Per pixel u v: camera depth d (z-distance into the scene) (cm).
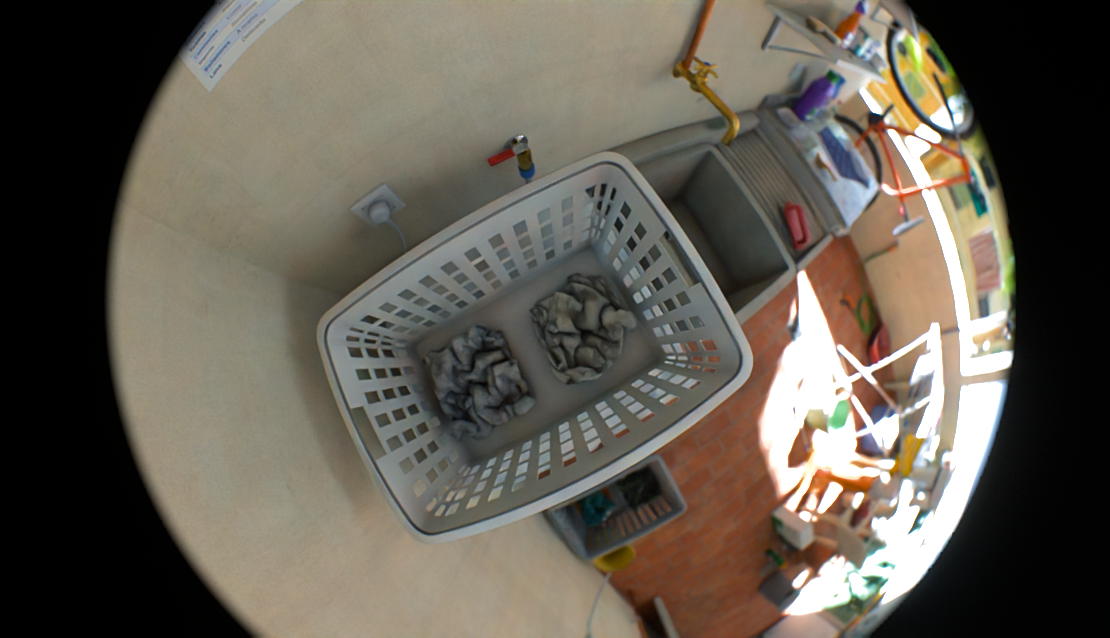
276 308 34.8
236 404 18.4
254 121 13.9
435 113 33.5
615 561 105.8
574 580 80.4
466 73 29.6
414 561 32.6
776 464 125.7
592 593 82.3
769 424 131.5
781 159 70.8
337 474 31.7
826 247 153.6
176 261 10.9
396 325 47.6
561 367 50.3
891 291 117.8
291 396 30.9
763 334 142.3
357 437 30.9
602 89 44.4
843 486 87.5
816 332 141.5
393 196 43.0
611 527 121.7
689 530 120.3
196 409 10.4
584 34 30.3
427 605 25.3
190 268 14.2
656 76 45.1
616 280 60.8
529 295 61.0
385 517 35.2
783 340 141.3
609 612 77.1
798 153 66.4
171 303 9.5
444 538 28.1
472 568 44.3
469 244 40.1
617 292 60.9
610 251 56.6
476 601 35.5
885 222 105.9
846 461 110.5
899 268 103.8
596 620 63.3
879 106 152.8
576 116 49.5
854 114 88.7
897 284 109.5
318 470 28.2
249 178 19.1
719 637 86.6
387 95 25.8
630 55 37.5
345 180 33.7
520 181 62.2
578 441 41.5
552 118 47.2
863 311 143.3
